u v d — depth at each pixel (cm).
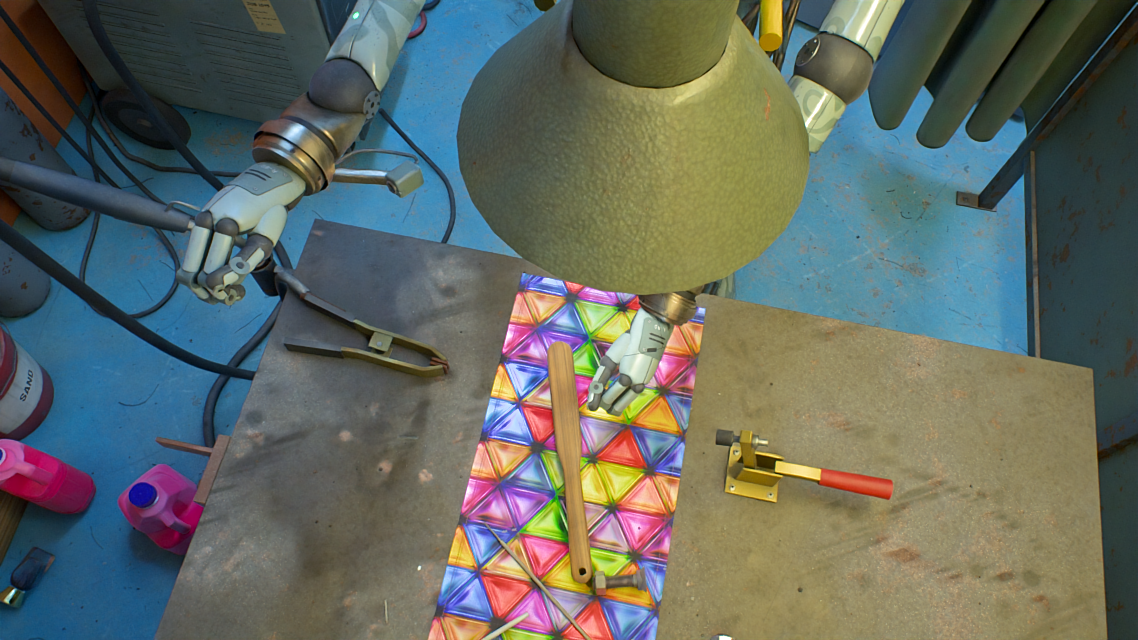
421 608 93.5
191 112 222.8
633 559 96.2
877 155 223.8
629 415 103.2
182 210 210.7
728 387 105.2
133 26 182.3
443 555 95.9
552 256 62.0
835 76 80.7
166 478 167.0
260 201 62.9
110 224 208.4
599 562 96.0
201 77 193.6
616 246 60.3
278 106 196.9
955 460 102.2
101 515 179.7
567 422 98.2
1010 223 216.3
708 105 56.1
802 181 66.0
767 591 95.3
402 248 111.8
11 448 158.7
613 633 92.9
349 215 211.5
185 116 222.3
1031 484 101.3
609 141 56.7
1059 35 158.6
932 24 161.5
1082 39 172.3
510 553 95.8
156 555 176.7
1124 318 147.2
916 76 173.2
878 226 214.8
